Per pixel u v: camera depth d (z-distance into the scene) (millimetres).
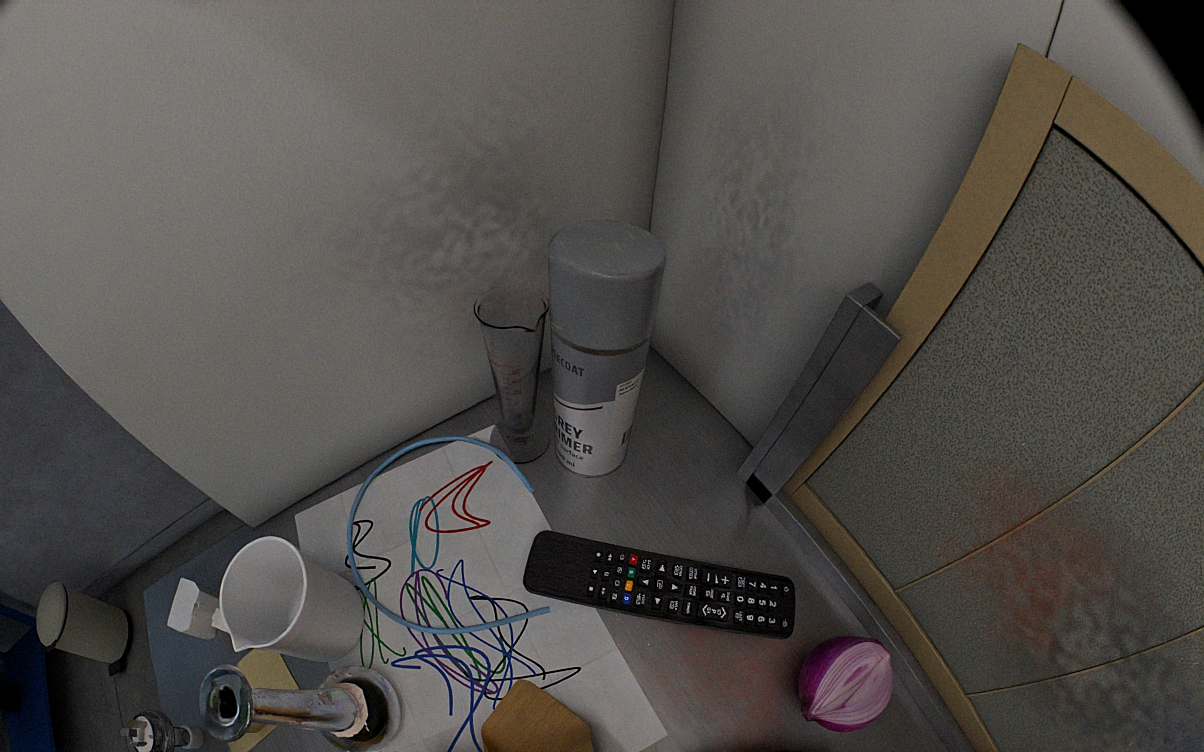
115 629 952
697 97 209
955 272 125
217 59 89
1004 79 58
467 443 372
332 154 163
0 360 418
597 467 339
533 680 269
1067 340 87
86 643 802
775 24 130
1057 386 99
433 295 276
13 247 69
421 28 131
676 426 380
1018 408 123
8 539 634
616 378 248
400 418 350
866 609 265
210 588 299
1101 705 80
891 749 219
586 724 237
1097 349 73
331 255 209
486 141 205
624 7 160
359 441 340
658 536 325
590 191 275
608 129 236
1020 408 122
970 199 100
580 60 184
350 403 304
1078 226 61
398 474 357
